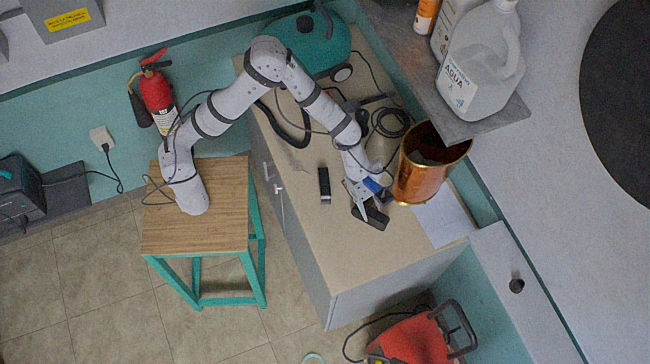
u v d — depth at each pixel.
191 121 1.204
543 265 1.313
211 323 2.267
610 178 0.967
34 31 1.435
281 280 2.376
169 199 1.580
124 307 2.283
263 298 2.108
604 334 1.137
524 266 1.381
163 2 1.561
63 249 2.403
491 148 1.376
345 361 2.208
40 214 1.920
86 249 2.409
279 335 2.253
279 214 2.286
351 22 2.031
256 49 1.065
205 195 1.515
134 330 2.235
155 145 2.224
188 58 1.834
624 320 1.050
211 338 2.234
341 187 1.659
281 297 2.337
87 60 1.632
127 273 2.361
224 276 2.375
